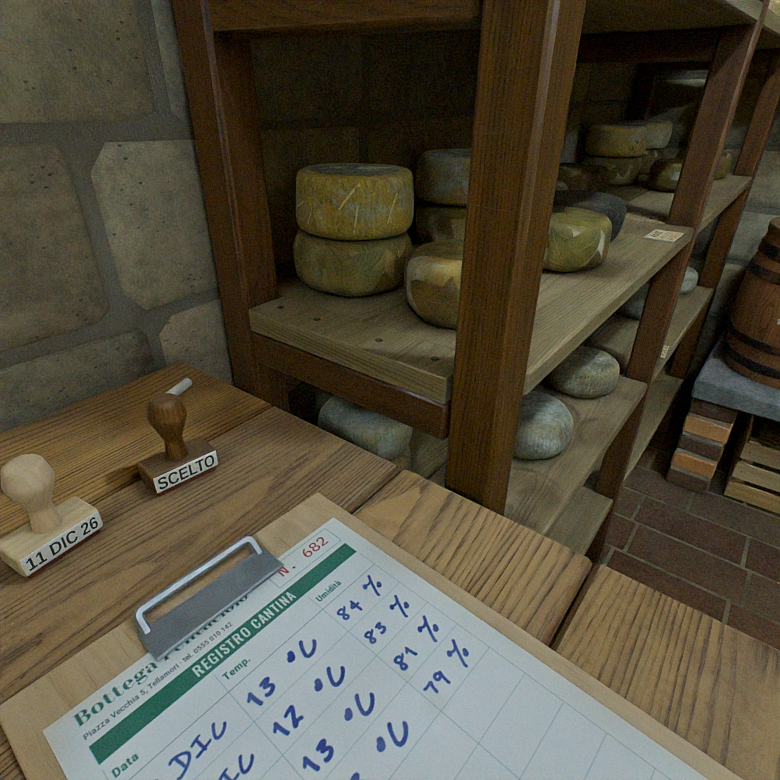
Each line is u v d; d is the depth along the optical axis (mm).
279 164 671
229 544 384
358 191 592
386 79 778
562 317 610
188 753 260
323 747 262
